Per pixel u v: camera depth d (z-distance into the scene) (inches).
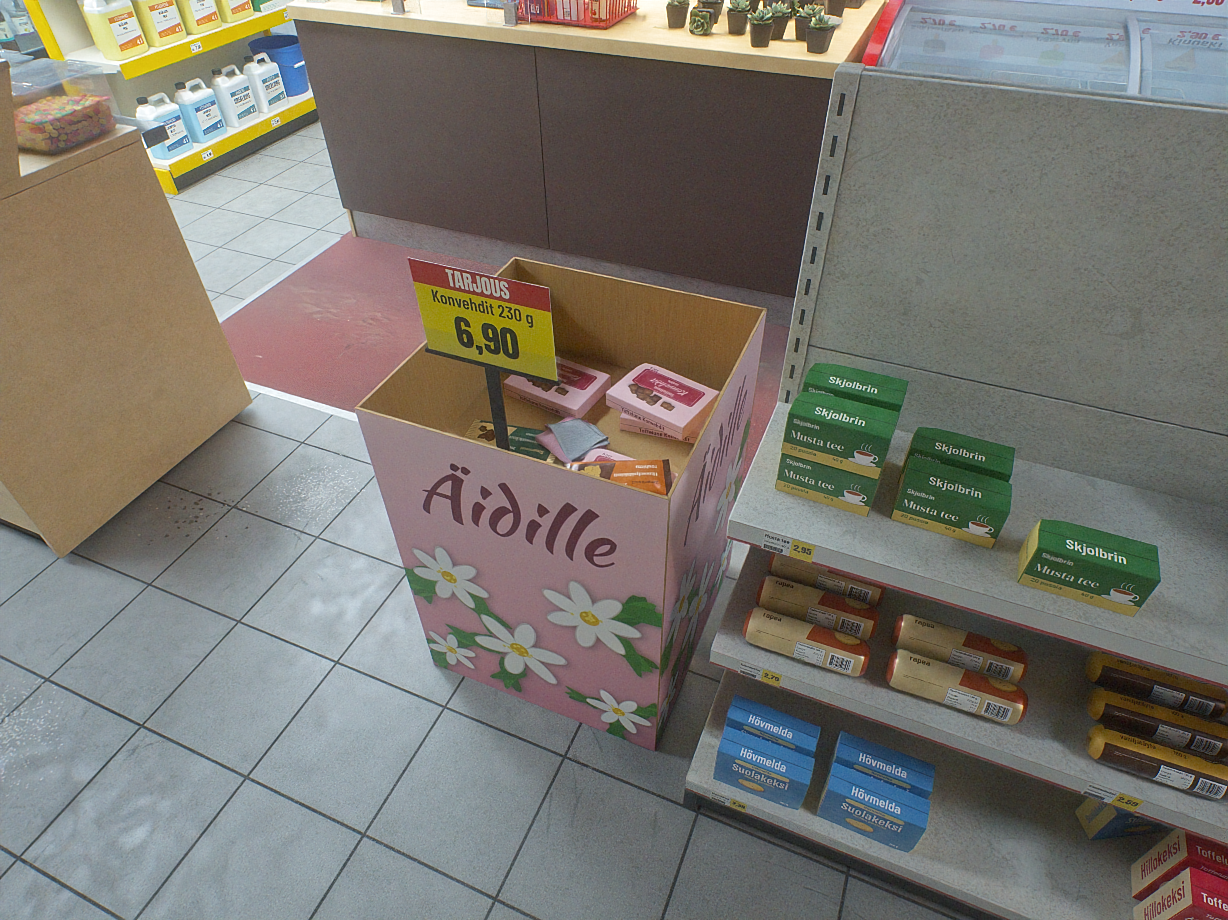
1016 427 43.66
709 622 74.09
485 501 51.02
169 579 78.71
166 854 59.00
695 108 95.73
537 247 120.35
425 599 63.45
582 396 62.58
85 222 73.07
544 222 115.51
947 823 54.72
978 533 39.38
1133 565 35.27
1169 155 32.70
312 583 78.12
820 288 42.99
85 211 72.80
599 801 61.60
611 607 53.15
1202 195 33.14
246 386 102.54
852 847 53.55
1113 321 37.90
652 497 44.13
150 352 83.17
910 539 40.29
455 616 63.27
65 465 77.55
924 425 45.98
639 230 109.93
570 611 55.62
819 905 55.89
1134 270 36.07
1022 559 38.25
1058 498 42.35
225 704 68.27
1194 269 35.06
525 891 56.80
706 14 91.99
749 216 101.98
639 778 62.94
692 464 47.26
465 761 64.16
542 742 65.32
